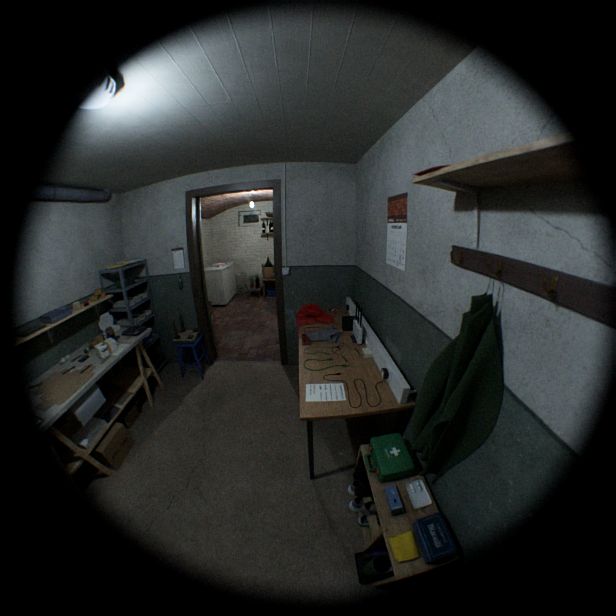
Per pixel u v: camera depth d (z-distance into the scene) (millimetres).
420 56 422
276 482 1233
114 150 855
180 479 1107
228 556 665
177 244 2157
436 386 702
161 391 2025
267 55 467
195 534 747
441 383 689
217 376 2426
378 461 863
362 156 1776
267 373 2548
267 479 1251
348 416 1020
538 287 364
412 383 1119
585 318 244
